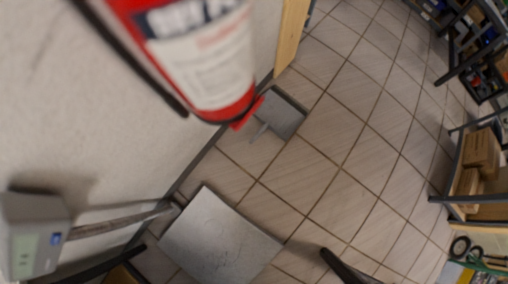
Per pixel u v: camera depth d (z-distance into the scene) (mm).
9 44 52
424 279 660
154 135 440
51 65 124
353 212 834
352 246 780
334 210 839
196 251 697
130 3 88
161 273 706
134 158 411
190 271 662
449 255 691
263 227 813
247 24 177
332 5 1243
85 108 212
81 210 288
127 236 615
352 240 789
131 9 93
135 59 149
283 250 780
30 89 105
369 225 811
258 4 443
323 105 993
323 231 808
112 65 221
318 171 895
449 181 736
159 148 498
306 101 997
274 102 986
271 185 873
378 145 936
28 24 67
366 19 1222
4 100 68
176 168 697
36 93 116
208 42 152
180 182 830
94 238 379
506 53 568
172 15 109
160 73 194
